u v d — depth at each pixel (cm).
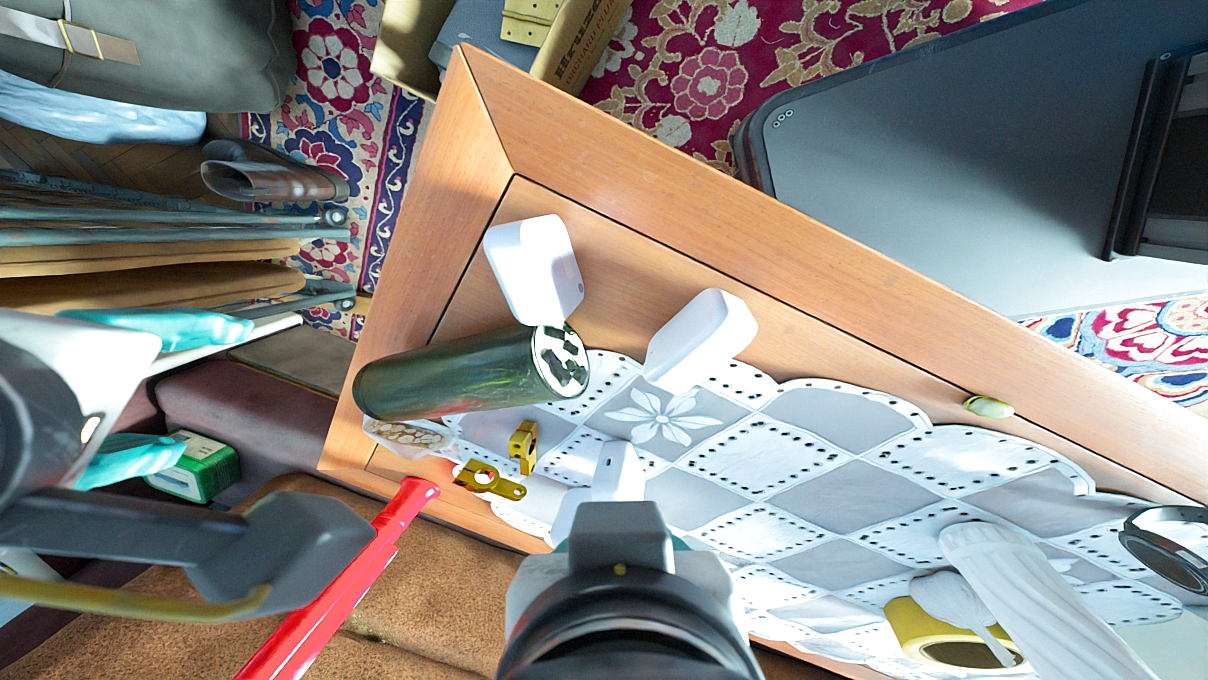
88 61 42.3
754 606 44.4
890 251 41.9
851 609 41.2
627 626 8.4
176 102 52.1
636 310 24.5
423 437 35.1
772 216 19.7
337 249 84.3
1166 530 26.7
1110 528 27.5
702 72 54.3
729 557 40.0
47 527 6.9
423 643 55.3
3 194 64.8
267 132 71.5
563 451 34.2
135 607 6.1
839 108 35.5
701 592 10.3
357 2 57.0
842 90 34.7
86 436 9.0
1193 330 62.0
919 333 21.9
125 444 13.8
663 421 29.4
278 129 70.8
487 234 16.6
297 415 70.2
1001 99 33.1
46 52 39.9
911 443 26.4
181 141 69.7
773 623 46.2
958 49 31.8
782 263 21.0
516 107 18.9
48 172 87.5
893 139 36.1
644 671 7.2
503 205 22.1
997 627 33.1
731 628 9.4
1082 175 35.1
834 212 40.7
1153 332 63.3
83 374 8.4
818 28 49.4
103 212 46.3
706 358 17.6
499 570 68.2
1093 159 34.3
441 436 35.6
